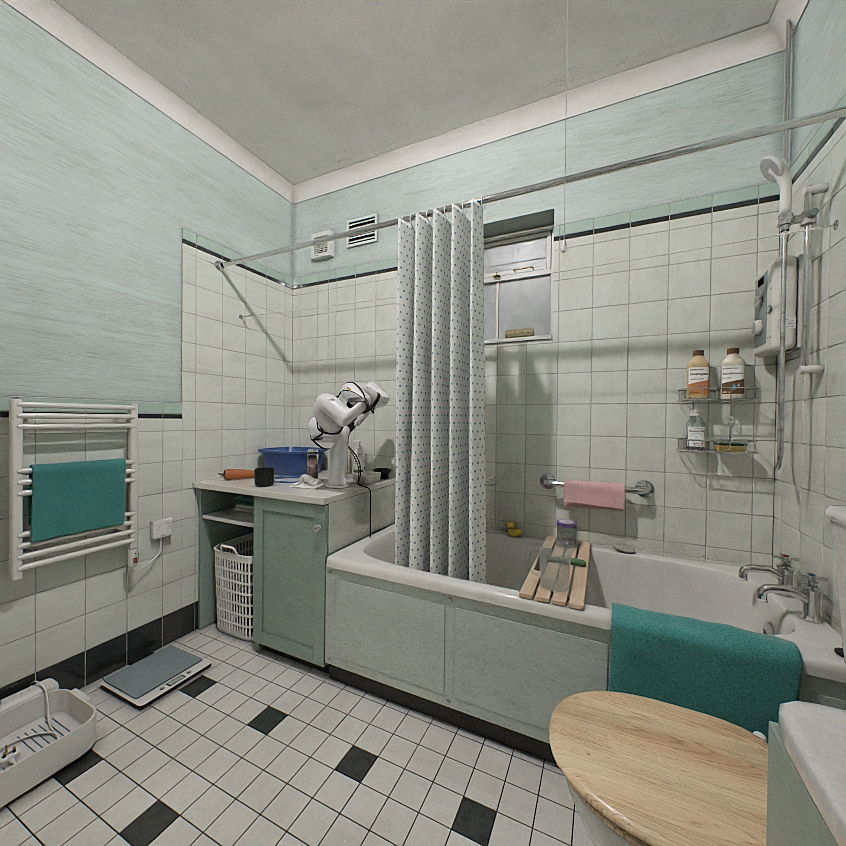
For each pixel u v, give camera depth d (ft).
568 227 6.020
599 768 2.427
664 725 2.776
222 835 3.363
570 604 3.900
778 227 4.052
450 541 4.714
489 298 7.173
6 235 4.468
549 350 6.156
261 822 3.475
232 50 5.230
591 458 5.894
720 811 2.166
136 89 5.644
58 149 4.879
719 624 3.476
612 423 5.765
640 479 5.611
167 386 6.140
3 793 3.548
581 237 5.939
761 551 5.013
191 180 6.446
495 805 3.651
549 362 6.157
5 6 4.433
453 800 3.696
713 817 2.133
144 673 5.330
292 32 4.977
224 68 5.501
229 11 4.728
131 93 5.616
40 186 4.729
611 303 5.763
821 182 3.972
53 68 4.824
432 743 4.341
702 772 2.407
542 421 6.210
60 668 4.952
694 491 5.324
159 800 3.664
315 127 6.598
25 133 4.601
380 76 5.602
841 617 2.547
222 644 6.192
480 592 4.306
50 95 4.802
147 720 4.628
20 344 4.588
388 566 4.948
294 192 8.377
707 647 3.363
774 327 4.339
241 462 7.387
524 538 6.189
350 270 7.848
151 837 3.341
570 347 6.018
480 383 4.717
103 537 5.145
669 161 5.454
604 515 5.822
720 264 5.184
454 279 4.671
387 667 4.875
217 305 6.882
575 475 5.996
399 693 4.931
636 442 5.629
